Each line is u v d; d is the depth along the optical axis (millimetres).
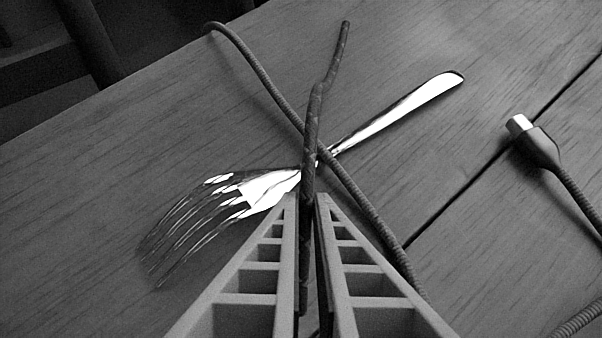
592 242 194
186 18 1486
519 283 184
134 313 176
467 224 199
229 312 80
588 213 196
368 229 198
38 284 182
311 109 163
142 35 1435
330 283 90
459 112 238
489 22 283
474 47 269
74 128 230
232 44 269
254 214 185
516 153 223
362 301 82
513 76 255
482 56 265
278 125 232
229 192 189
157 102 241
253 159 220
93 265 187
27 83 450
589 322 169
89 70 482
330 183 212
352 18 285
